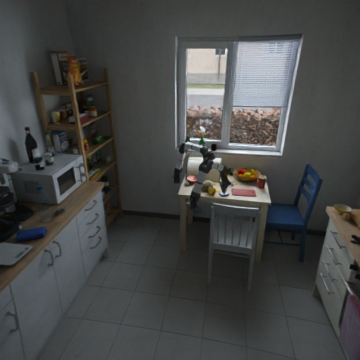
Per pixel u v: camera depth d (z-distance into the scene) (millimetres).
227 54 2930
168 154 3387
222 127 3237
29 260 1765
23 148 2443
